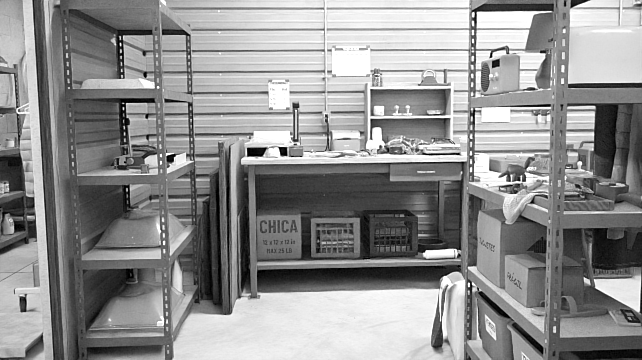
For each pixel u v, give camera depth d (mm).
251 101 4512
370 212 4417
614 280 4247
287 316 3551
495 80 2427
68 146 2799
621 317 2019
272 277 4415
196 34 4452
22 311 3623
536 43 2496
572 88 1816
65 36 2857
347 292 4022
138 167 2949
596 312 2094
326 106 4520
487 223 2551
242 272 4384
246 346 3094
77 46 3018
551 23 2472
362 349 3039
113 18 3204
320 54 4518
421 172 3841
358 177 4620
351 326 3372
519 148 4654
